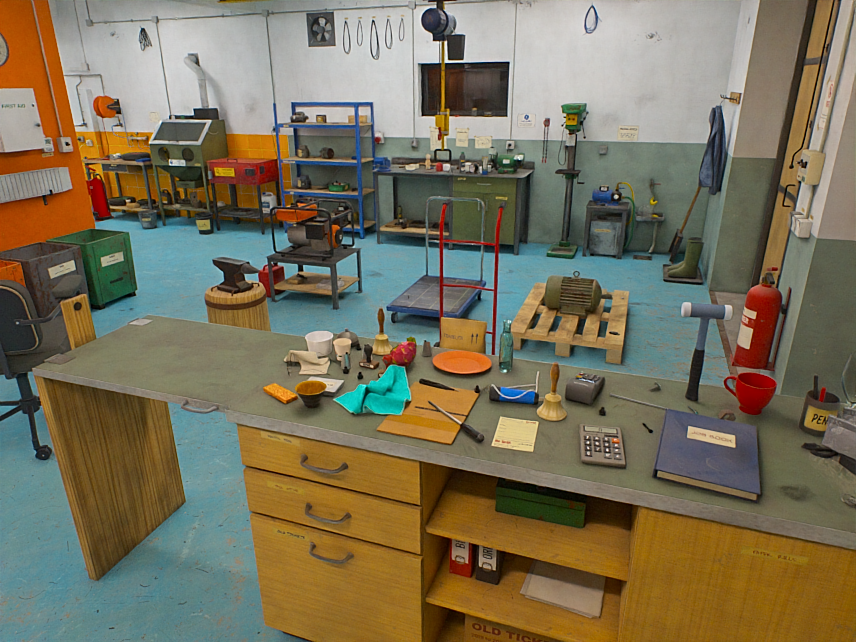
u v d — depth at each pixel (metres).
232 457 3.150
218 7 7.019
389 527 1.691
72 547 2.545
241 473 3.019
